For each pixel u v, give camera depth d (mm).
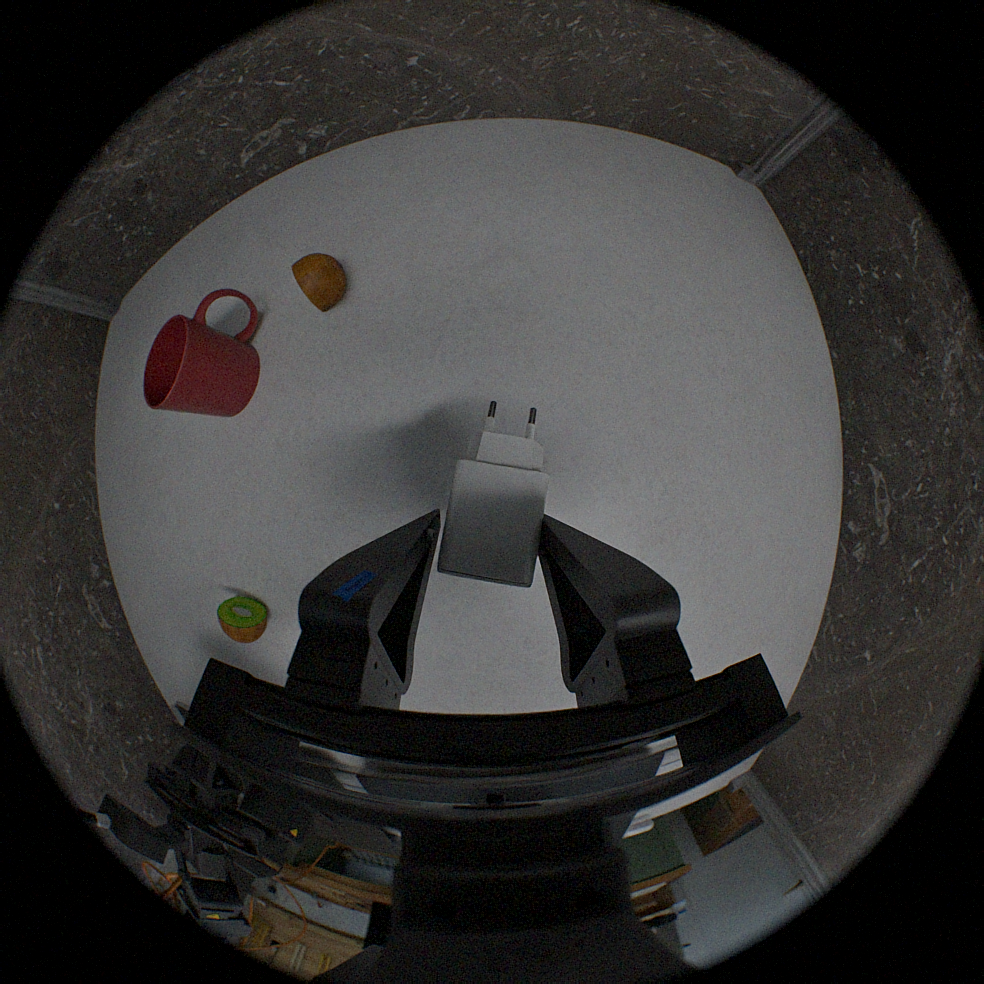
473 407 229
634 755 266
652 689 52
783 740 246
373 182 199
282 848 160
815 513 235
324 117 122
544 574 120
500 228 209
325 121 130
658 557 241
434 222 209
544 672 254
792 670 263
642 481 234
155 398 144
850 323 152
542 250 212
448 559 118
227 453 234
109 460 236
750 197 183
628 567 80
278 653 258
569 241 210
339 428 231
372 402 229
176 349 157
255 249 207
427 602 247
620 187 198
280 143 134
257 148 122
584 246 210
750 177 162
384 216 207
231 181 152
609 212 204
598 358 223
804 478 231
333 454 234
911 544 100
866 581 175
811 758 159
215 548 246
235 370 191
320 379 227
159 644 272
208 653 265
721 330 216
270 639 256
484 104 156
